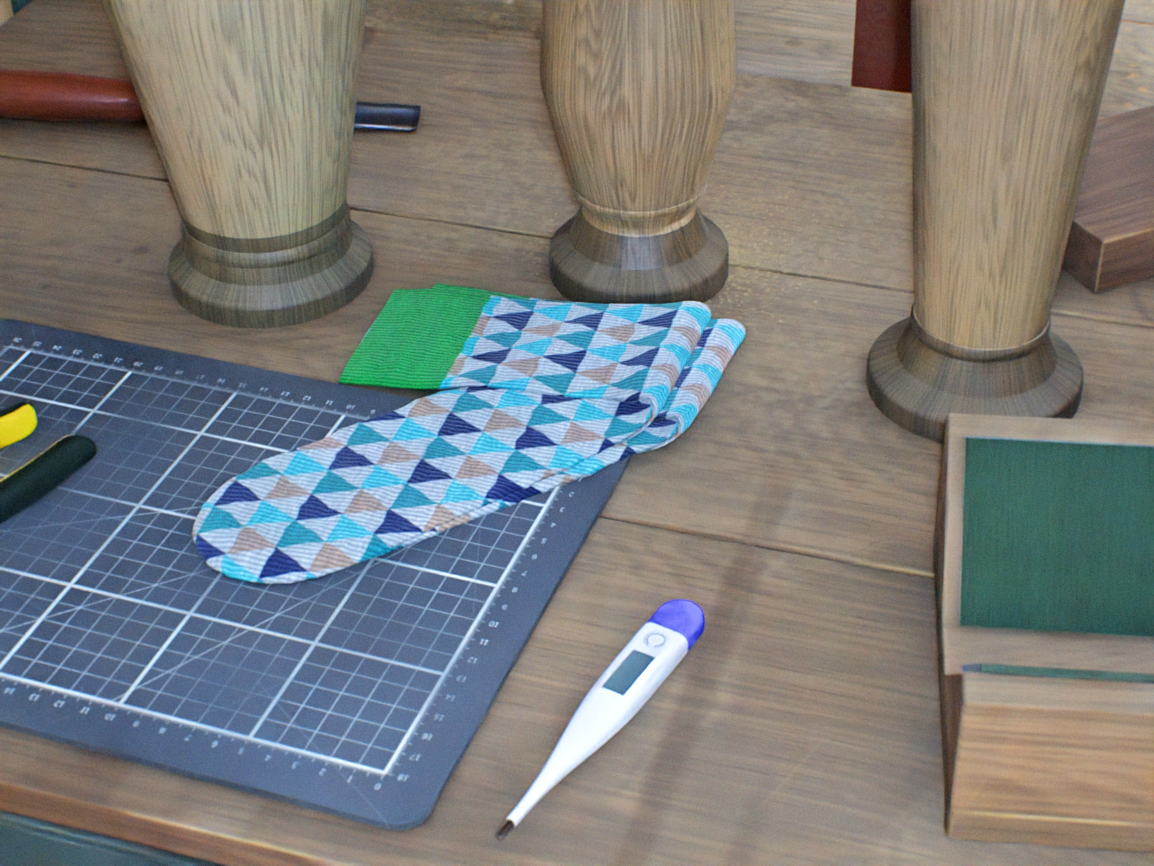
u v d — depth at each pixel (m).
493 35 1.541
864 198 0.979
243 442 0.824
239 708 0.699
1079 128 0.751
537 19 1.562
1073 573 0.705
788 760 0.678
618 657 0.707
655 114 0.839
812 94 1.069
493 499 0.782
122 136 1.047
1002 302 0.793
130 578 0.756
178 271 0.913
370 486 0.789
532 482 0.791
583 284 0.899
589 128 0.850
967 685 0.619
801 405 0.842
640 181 0.865
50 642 0.728
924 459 0.811
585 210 0.904
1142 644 0.699
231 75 0.819
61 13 1.170
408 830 0.656
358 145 1.034
